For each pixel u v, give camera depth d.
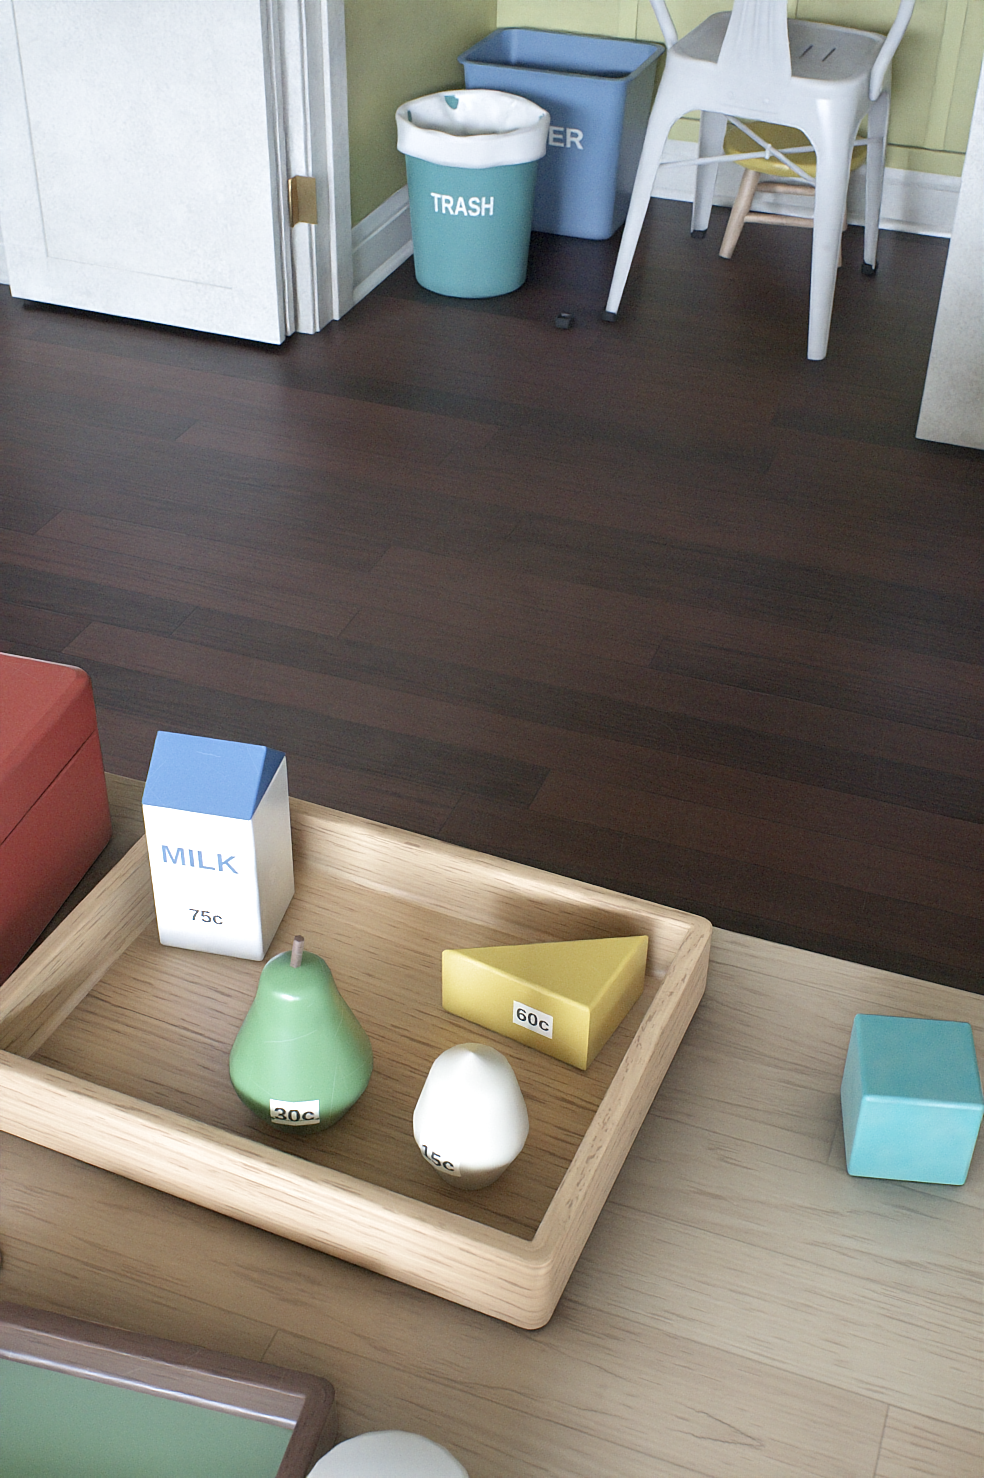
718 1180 0.596
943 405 2.747
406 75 3.249
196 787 0.631
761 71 2.855
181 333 3.070
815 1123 0.617
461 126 3.248
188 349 3.016
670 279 3.317
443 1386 0.530
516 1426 0.520
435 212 3.132
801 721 2.159
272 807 0.649
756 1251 0.572
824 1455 0.514
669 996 0.617
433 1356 0.538
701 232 3.447
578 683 2.216
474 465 2.690
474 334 3.092
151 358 2.983
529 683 2.214
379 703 2.172
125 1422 0.510
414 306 3.188
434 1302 0.554
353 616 2.334
